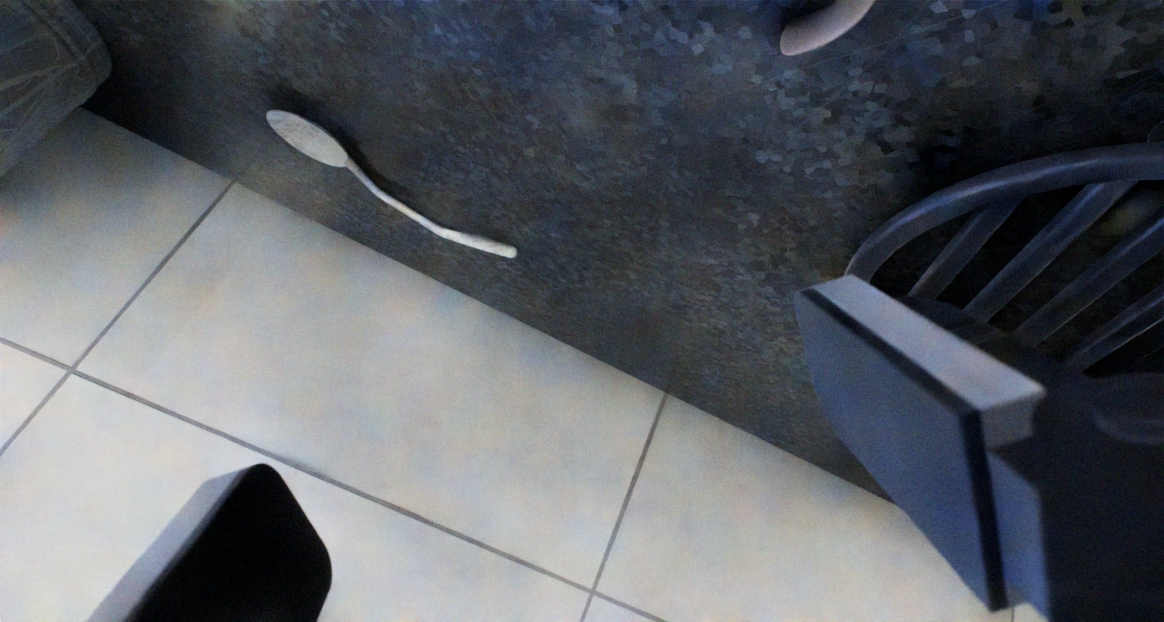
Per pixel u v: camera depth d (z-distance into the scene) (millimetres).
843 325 71
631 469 425
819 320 79
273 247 399
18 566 309
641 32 214
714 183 262
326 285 401
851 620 439
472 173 313
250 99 324
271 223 403
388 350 400
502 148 289
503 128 278
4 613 301
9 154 304
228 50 297
